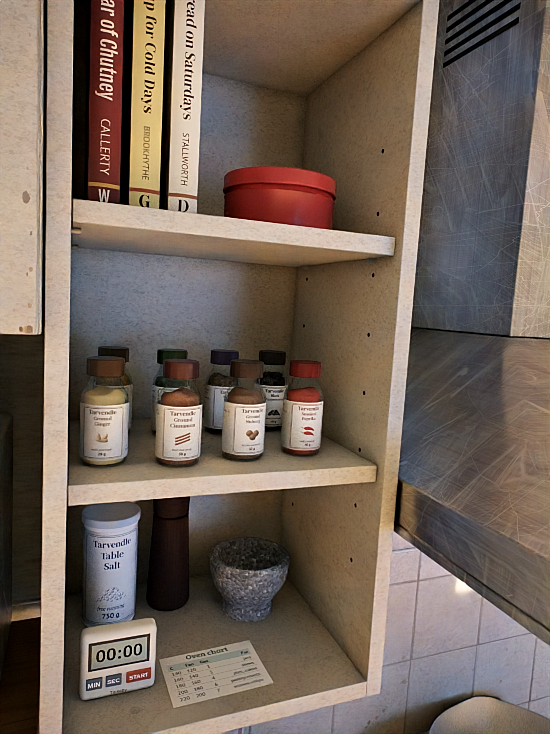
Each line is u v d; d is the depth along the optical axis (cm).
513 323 64.2
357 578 59.0
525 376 57.2
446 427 57.7
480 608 100.6
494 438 51.8
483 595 44.1
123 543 62.4
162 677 55.7
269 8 52.5
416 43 50.4
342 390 62.9
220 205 71.1
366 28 55.2
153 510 68.1
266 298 75.1
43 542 43.1
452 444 54.9
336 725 91.3
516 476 46.5
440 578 95.8
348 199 62.2
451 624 98.1
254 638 63.0
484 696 100.4
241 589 63.8
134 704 51.8
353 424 60.3
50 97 39.4
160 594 67.1
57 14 38.9
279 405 66.9
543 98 61.7
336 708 90.9
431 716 99.1
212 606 69.1
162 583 67.0
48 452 42.4
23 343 67.0
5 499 55.4
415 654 95.8
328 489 65.9
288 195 52.2
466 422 56.3
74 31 59.5
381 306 55.3
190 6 46.1
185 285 70.7
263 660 59.2
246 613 65.9
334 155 65.7
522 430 50.3
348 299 61.8
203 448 57.9
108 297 67.4
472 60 71.8
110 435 49.0
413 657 95.7
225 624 65.4
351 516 60.5
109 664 51.9
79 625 63.6
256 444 53.9
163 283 69.7
